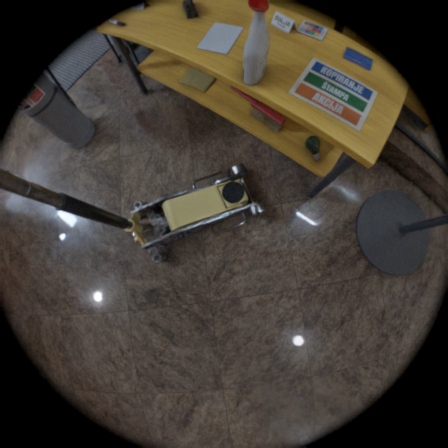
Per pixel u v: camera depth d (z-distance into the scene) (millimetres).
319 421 785
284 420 801
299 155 827
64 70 1249
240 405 829
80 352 915
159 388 864
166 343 899
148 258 971
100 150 1094
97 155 1090
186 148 1055
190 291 932
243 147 1034
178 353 888
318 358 841
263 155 1019
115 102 1146
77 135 1031
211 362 872
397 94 537
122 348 907
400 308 846
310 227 942
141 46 1201
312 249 925
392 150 891
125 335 917
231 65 588
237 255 944
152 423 834
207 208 869
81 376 893
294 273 913
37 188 359
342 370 822
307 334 863
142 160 1062
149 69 965
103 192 1048
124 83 1168
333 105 540
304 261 918
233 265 938
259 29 419
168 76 946
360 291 876
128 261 976
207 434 811
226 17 634
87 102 1167
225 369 862
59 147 1125
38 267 1006
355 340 841
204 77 922
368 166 522
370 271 887
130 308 937
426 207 913
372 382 796
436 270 856
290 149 834
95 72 1212
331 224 937
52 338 935
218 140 1050
